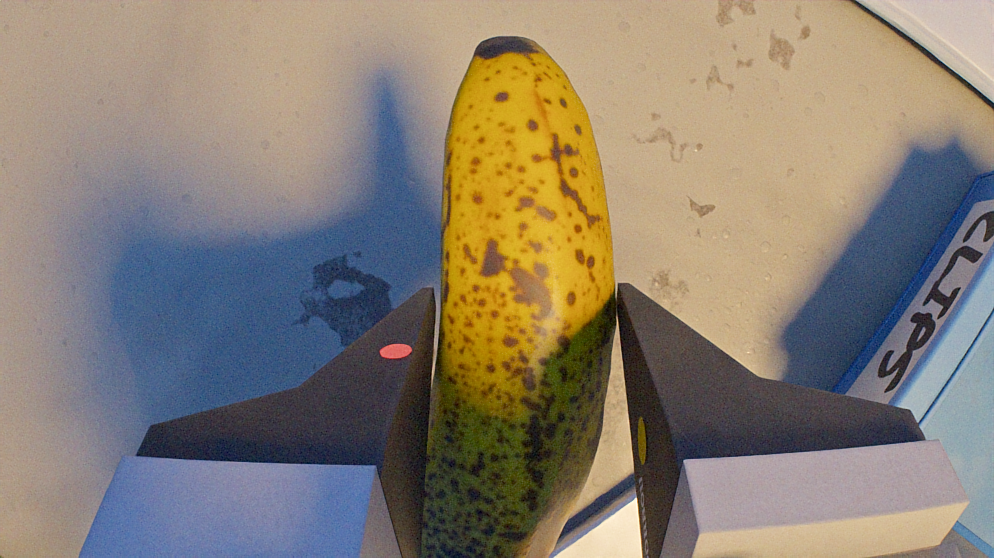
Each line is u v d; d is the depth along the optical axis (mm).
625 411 257
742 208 256
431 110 257
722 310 256
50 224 260
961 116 254
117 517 77
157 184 259
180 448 89
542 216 123
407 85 257
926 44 244
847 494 76
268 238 258
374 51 257
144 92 259
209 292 259
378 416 95
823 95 255
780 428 88
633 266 256
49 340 260
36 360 261
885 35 254
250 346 259
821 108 255
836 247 255
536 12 256
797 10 255
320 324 258
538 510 131
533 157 123
